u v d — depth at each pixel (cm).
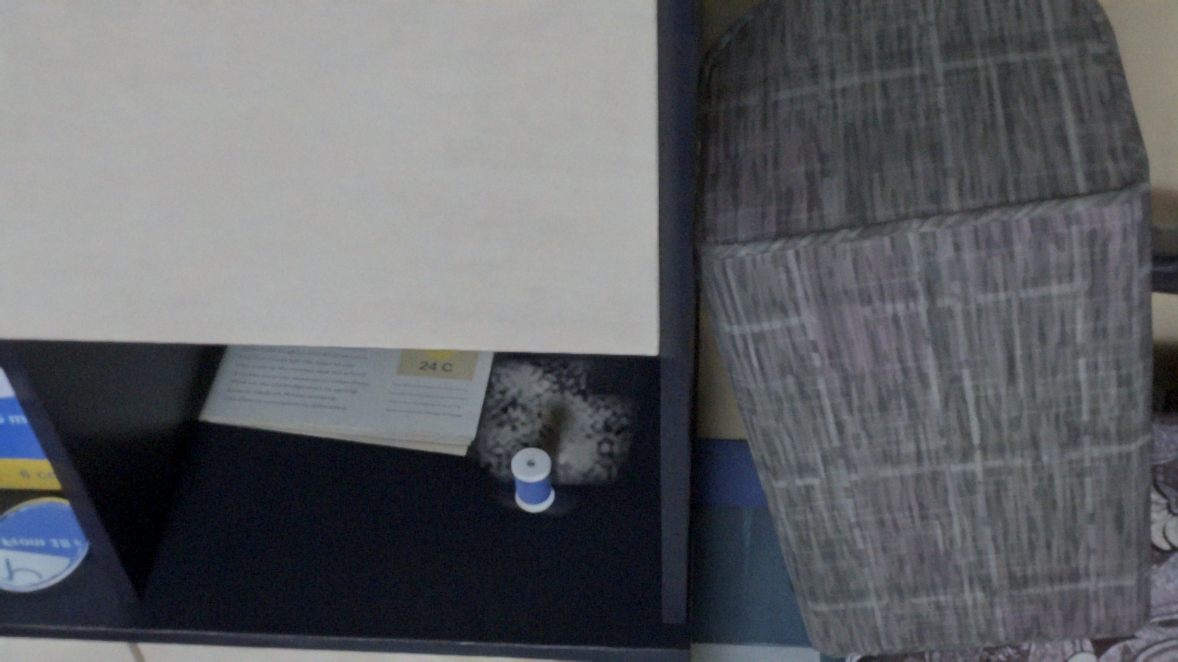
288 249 79.1
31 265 81.3
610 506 114.5
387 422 119.3
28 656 113.7
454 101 71.0
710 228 89.9
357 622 108.8
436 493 115.8
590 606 109.0
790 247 87.7
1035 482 102.7
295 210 77.0
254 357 124.1
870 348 93.6
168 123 73.2
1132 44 124.5
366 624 108.7
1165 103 128.7
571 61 68.8
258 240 78.8
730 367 96.7
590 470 116.7
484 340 83.6
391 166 74.3
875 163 89.4
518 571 111.1
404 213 76.7
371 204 76.3
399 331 83.4
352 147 73.6
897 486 104.0
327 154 74.0
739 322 92.6
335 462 118.0
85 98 72.3
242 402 121.1
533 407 120.8
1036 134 87.7
